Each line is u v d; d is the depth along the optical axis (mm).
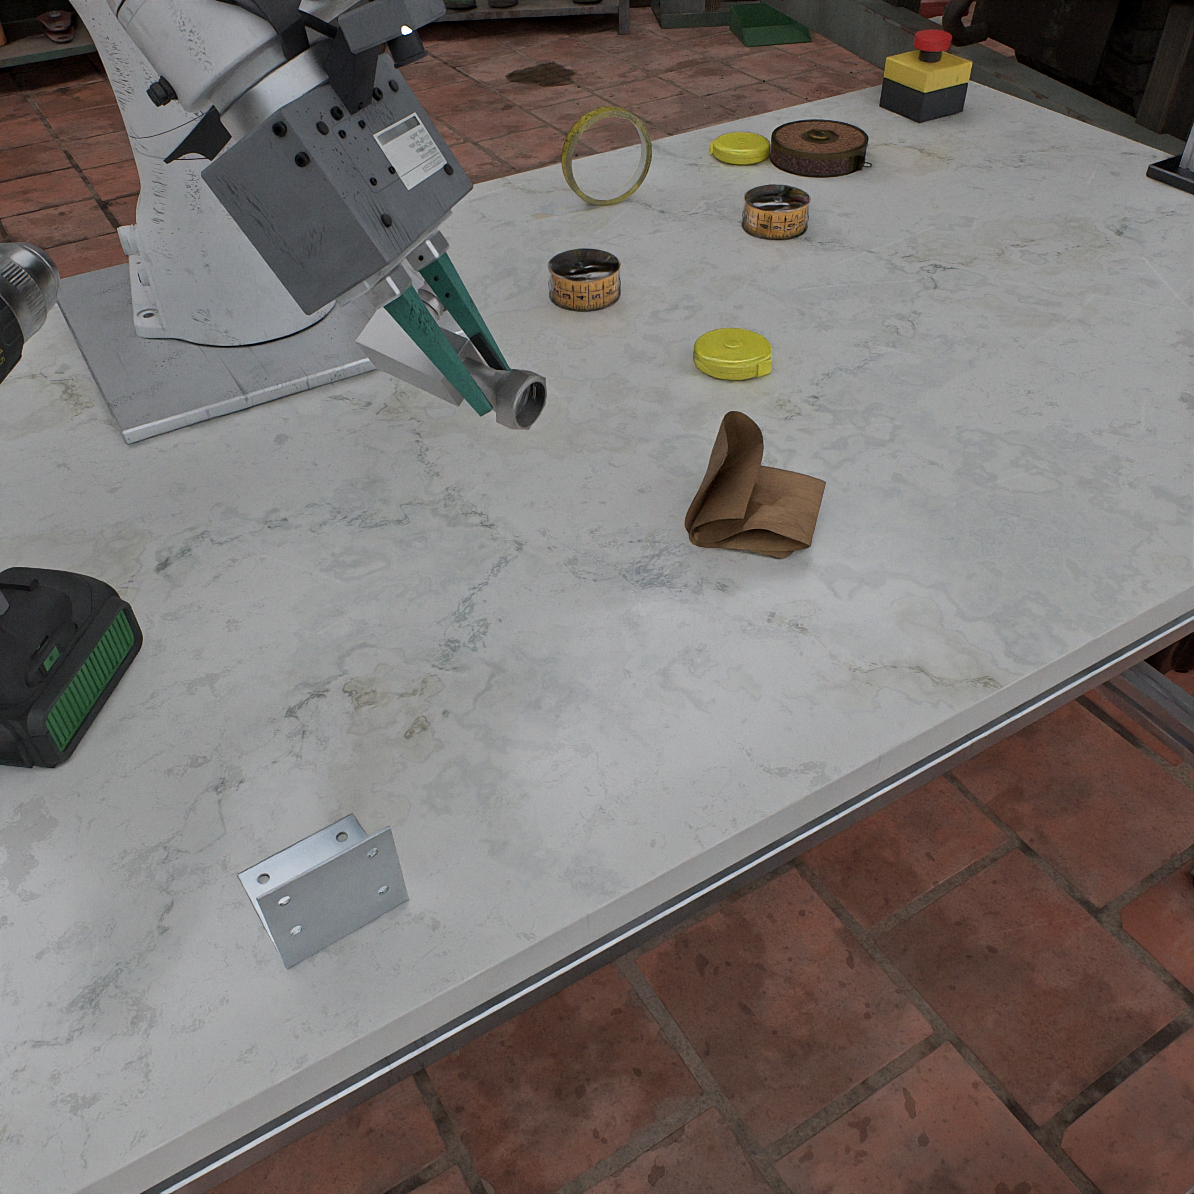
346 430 787
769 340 870
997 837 1473
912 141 1178
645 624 632
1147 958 1341
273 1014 462
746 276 952
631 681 599
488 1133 1201
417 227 525
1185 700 1350
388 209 509
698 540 684
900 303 911
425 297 618
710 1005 1305
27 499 733
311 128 480
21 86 3888
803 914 1392
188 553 688
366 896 477
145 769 560
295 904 451
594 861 514
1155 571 658
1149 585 649
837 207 1056
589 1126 1204
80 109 3691
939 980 1323
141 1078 442
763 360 821
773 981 1326
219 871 514
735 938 1369
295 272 514
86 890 508
